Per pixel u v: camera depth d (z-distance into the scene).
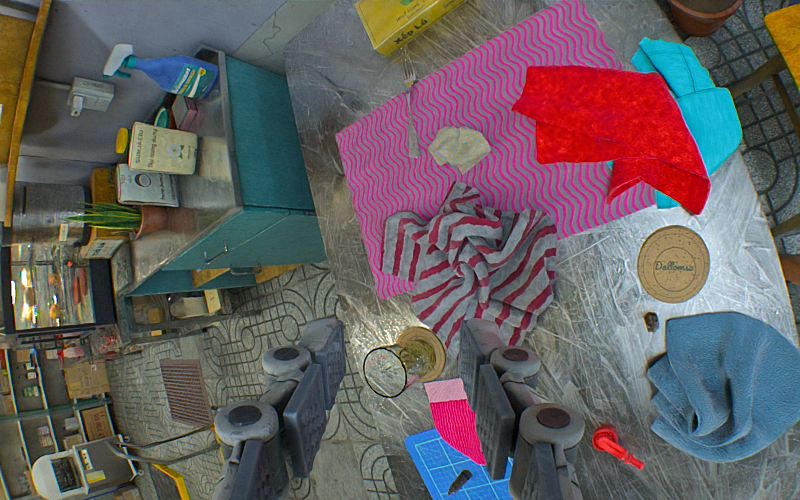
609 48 0.438
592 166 0.458
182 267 1.103
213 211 0.835
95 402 4.091
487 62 0.538
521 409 0.088
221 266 1.226
